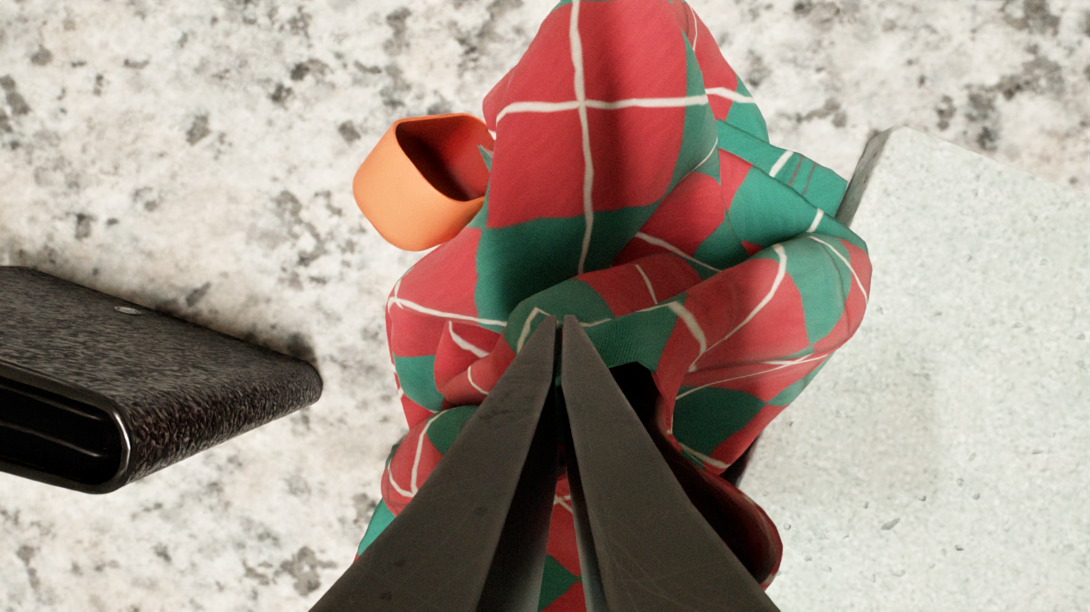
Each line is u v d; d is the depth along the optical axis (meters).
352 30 0.227
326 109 0.229
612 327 0.095
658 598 0.056
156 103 0.235
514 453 0.072
